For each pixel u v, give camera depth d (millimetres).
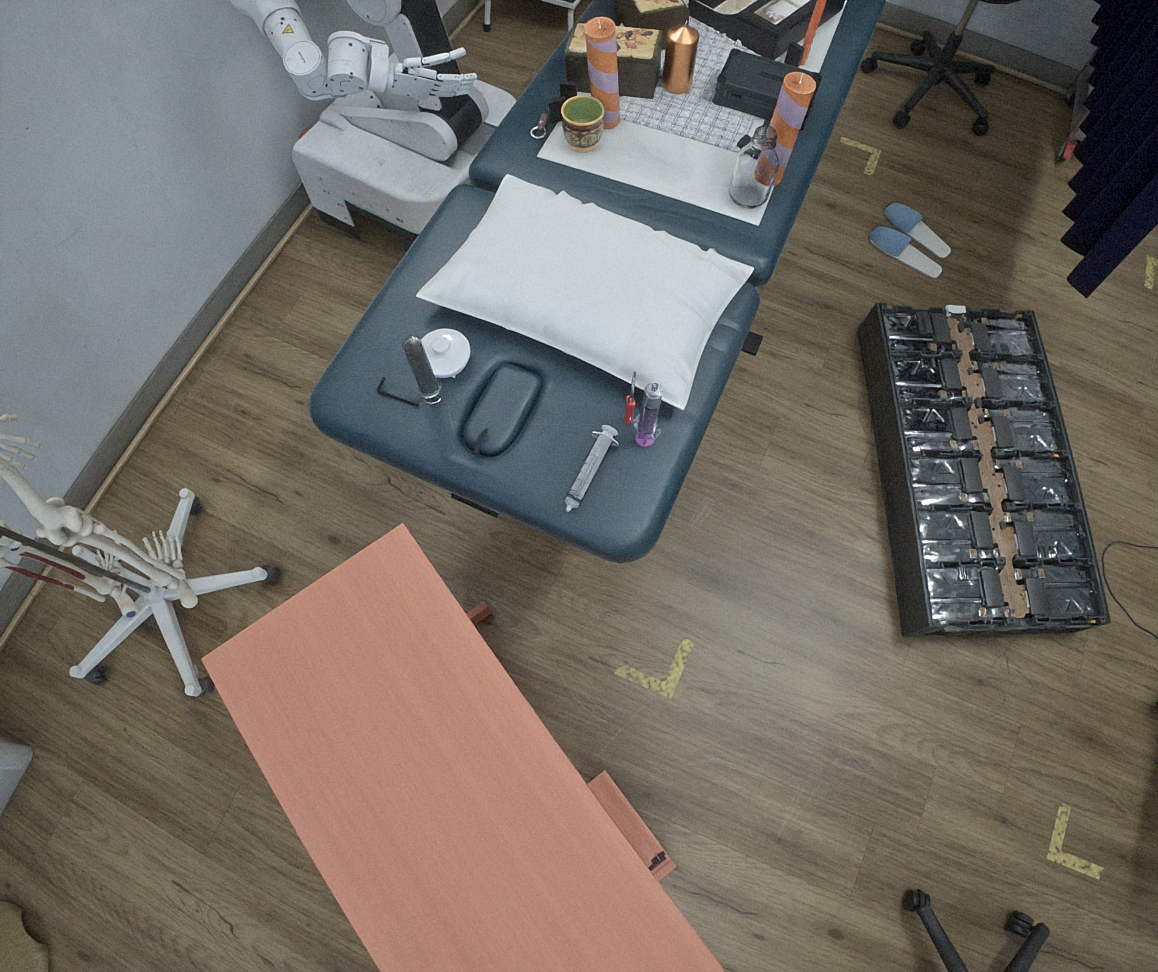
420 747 1016
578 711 1750
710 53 1599
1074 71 2522
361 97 2031
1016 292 2231
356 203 2033
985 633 1795
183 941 1537
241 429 2031
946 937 1463
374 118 1901
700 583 1871
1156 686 1763
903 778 1688
